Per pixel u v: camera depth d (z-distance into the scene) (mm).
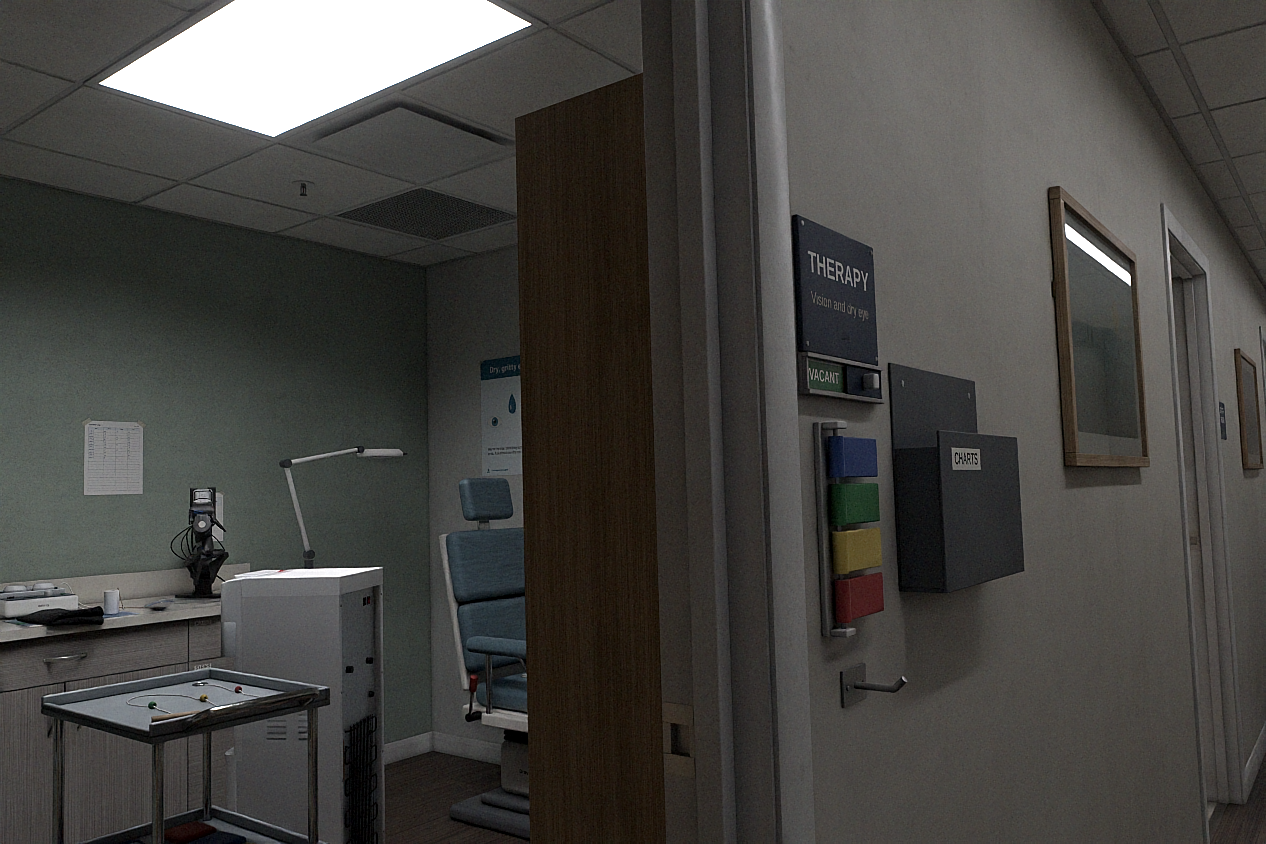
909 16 1379
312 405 4393
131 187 3605
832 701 1052
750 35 990
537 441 1349
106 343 3691
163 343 3866
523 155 1386
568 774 1291
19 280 3465
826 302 1087
